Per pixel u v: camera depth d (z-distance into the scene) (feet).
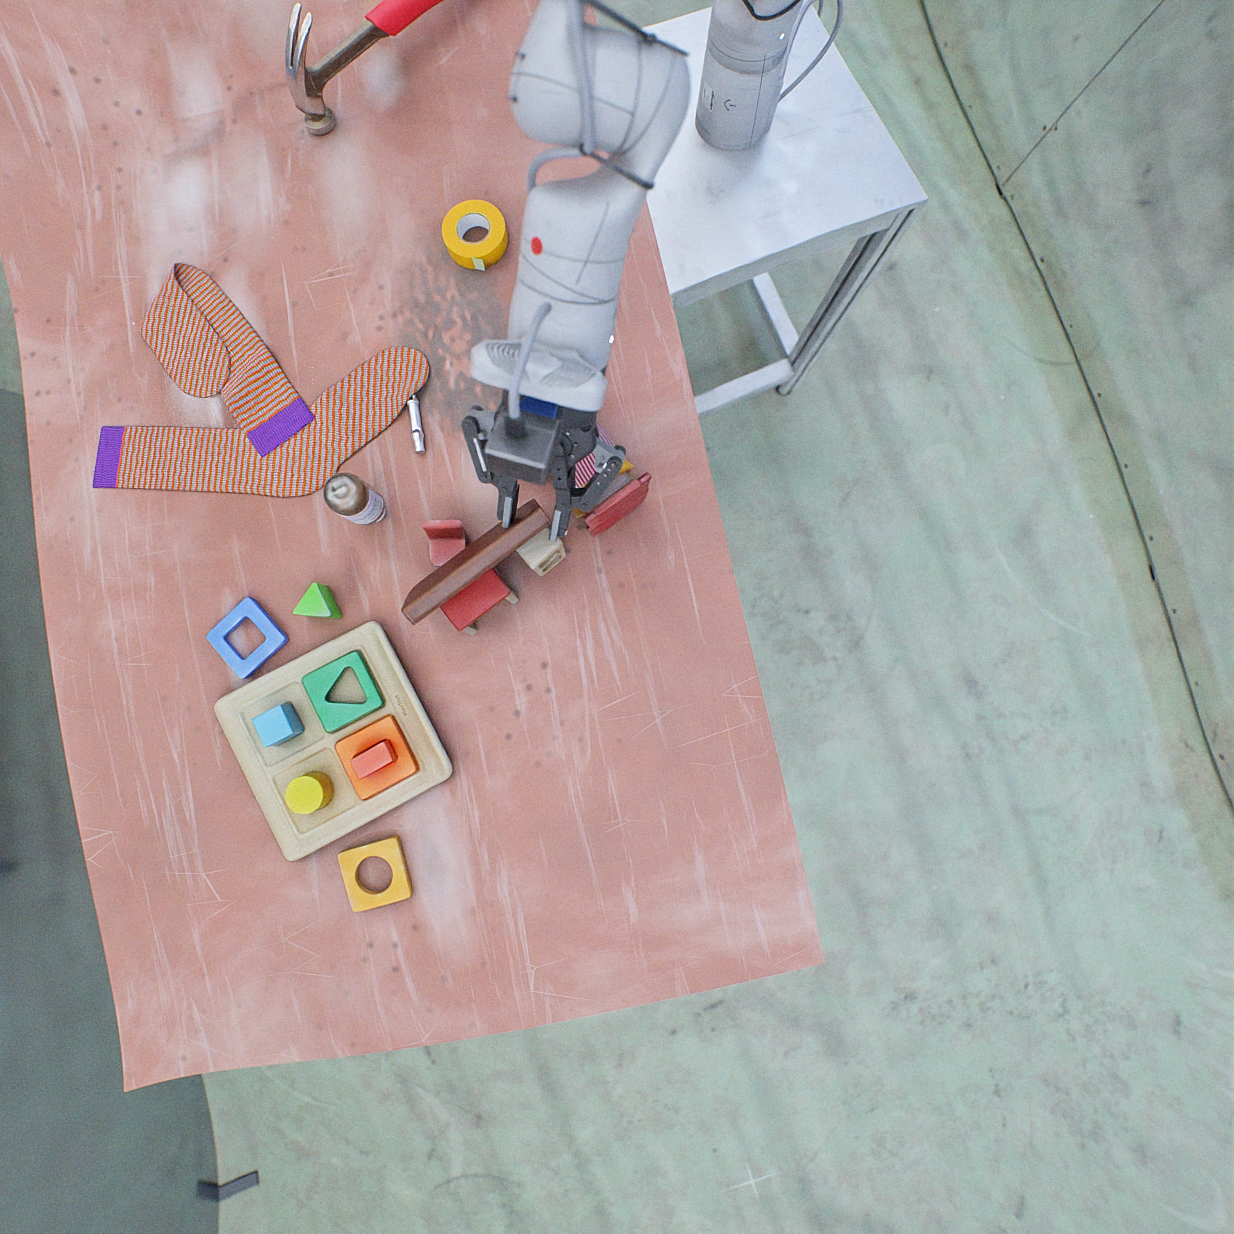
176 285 2.373
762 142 2.938
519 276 1.535
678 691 2.293
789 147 2.935
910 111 5.414
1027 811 4.956
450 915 2.244
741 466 5.184
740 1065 4.837
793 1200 4.743
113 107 2.494
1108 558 5.097
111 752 2.297
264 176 2.461
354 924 2.245
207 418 2.386
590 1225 4.745
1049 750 4.989
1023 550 5.110
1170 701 5.003
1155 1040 4.808
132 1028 2.220
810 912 2.232
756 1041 4.850
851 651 5.065
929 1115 4.780
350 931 2.243
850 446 5.186
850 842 4.956
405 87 2.484
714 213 2.911
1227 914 4.873
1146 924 4.871
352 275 2.422
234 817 2.276
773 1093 4.815
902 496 5.152
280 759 2.232
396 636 2.318
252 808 2.278
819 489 5.163
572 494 1.950
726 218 2.909
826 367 5.237
